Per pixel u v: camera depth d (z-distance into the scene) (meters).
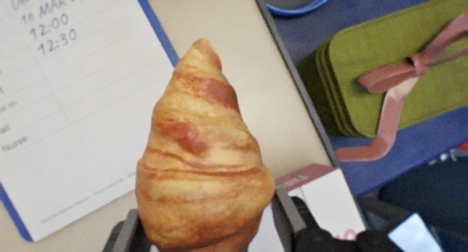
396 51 0.383
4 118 0.305
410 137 0.538
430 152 0.540
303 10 0.489
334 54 0.379
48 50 0.310
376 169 0.531
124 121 0.315
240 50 0.332
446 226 0.835
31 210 0.306
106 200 0.313
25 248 0.309
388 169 0.533
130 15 0.318
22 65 0.308
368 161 0.530
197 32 0.328
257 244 0.269
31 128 0.307
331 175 0.276
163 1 0.325
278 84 0.335
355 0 0.533
